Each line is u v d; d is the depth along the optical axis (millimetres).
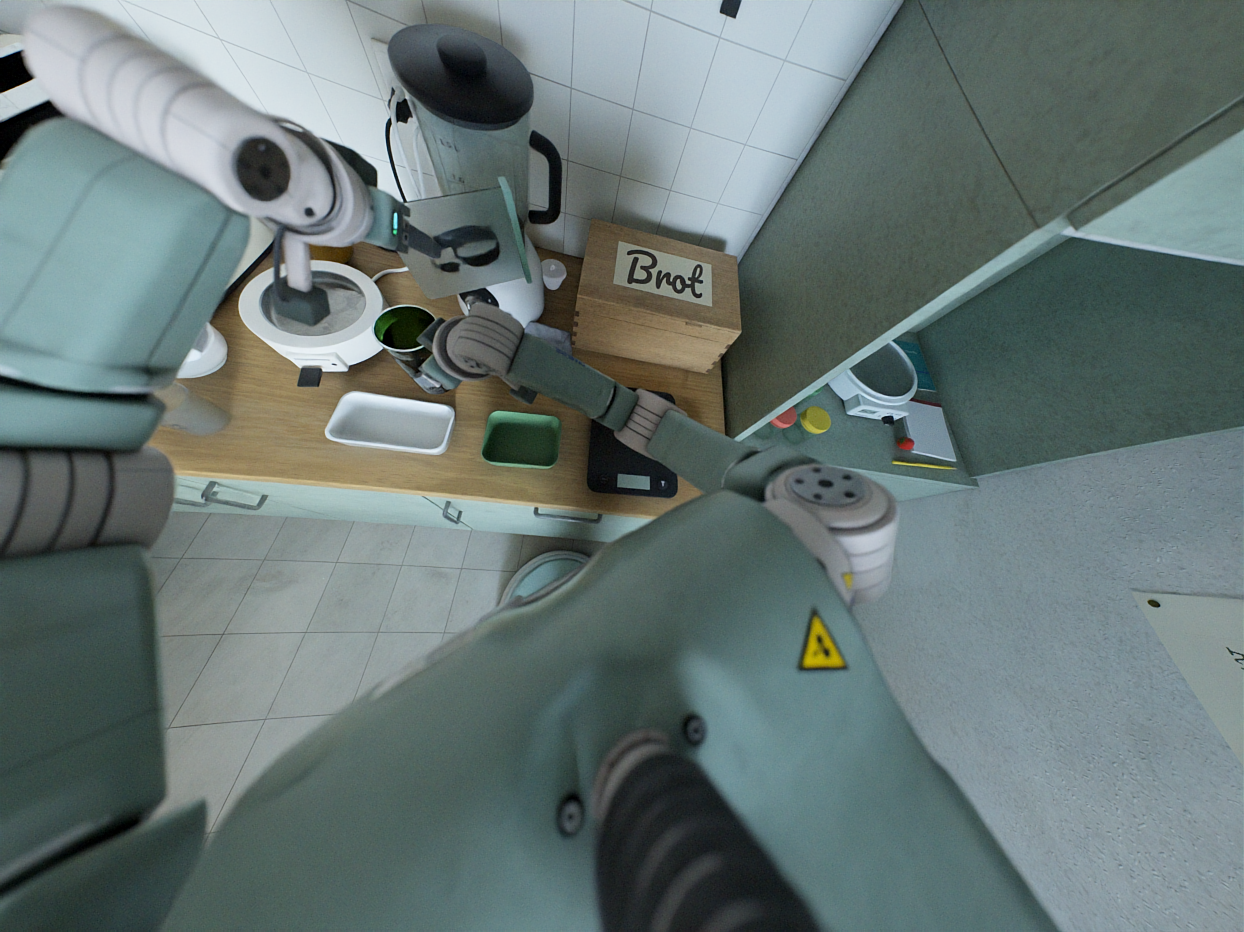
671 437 354
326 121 637
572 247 811
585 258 632
